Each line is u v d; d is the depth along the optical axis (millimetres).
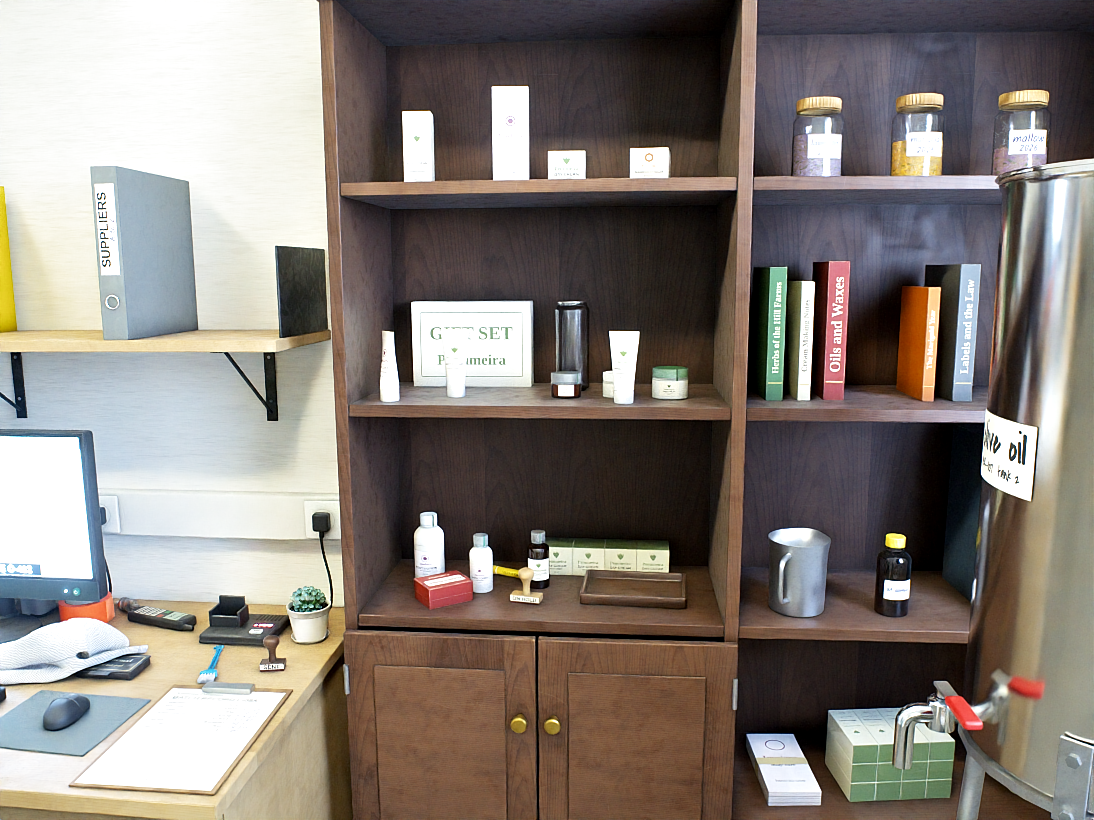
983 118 1641
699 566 1832
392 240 1784
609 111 1704
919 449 1754
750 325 1745
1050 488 834
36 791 1230
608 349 1780
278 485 1918
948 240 1683
